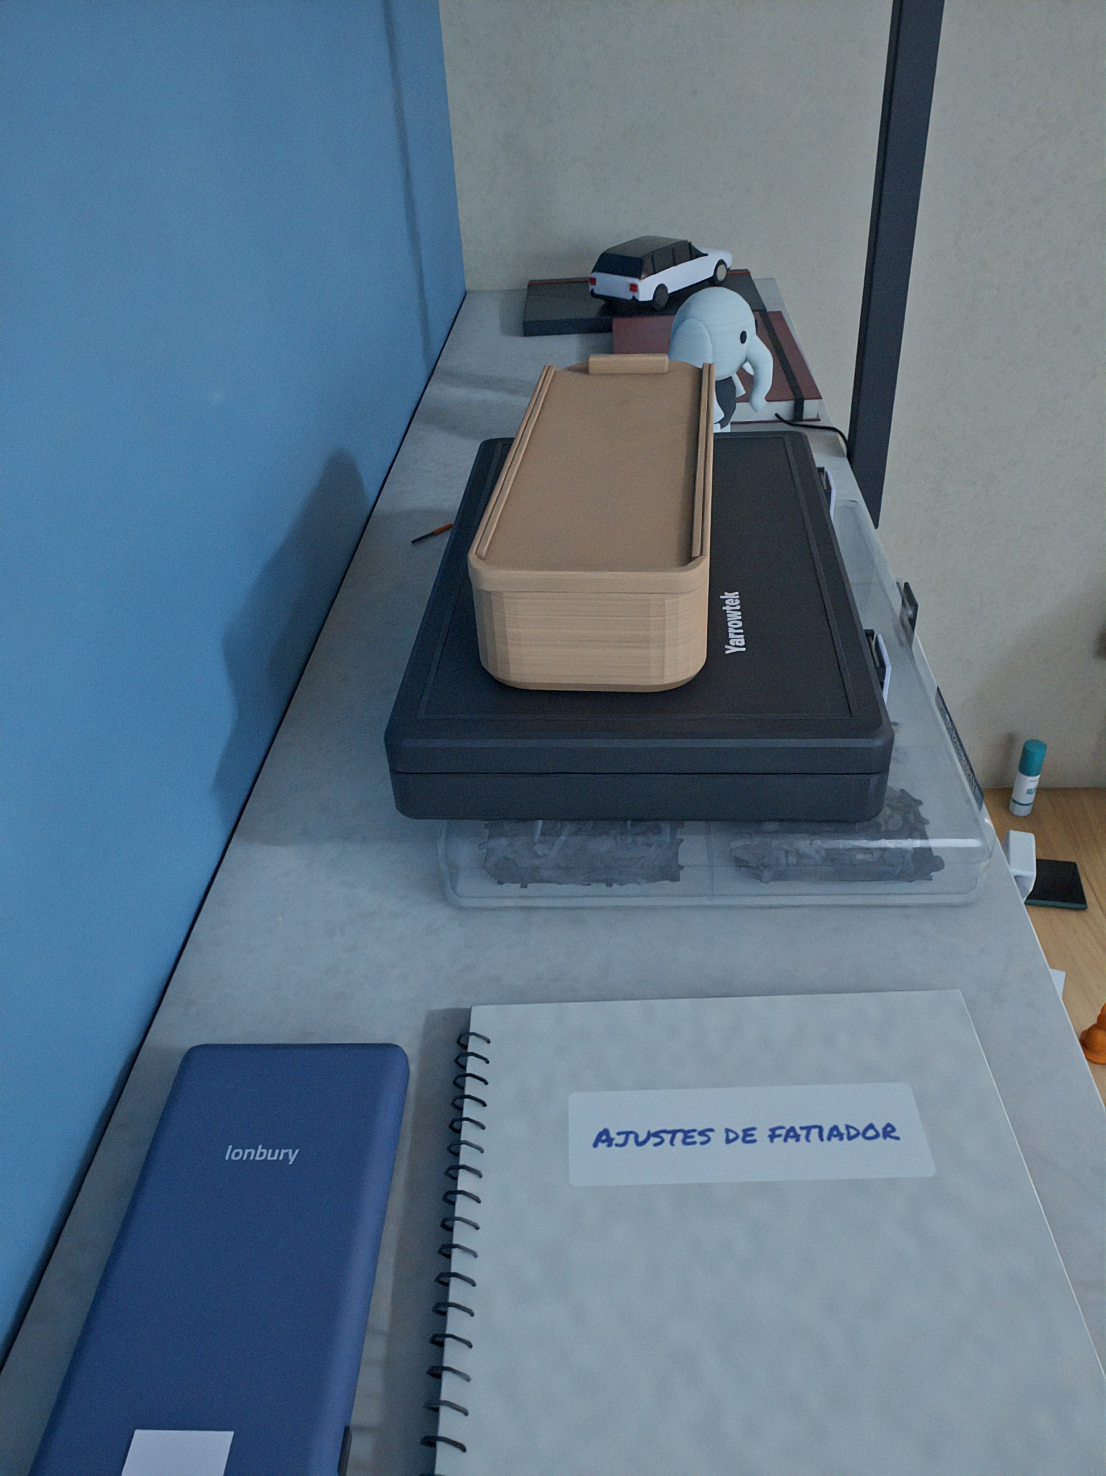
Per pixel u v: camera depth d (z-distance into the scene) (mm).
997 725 1334
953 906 387
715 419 665
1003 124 971
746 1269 278
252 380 474
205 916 403
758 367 656
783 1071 325
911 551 1209
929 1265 277
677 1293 274
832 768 361
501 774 373
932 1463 242
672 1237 286
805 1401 253
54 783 310
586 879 400
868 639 408
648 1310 272
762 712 367
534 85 973
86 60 333
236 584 452
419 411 812
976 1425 247
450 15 947
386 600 586
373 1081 321
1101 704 1308
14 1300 288
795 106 971
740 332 642
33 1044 298
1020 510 1175
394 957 382
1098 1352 267
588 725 367
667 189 1015
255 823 444
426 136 879
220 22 441
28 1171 295
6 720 287
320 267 578
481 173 1016
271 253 500
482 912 397
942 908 386
